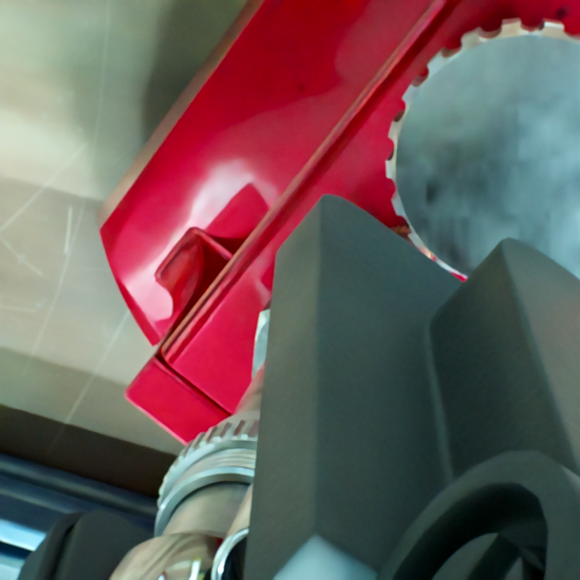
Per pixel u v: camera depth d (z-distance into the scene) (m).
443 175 0.092
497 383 0.057
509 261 0.066
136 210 0.173
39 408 0.208
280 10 0.161
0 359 0.207
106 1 0.185
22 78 0.191
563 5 0.113
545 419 0.051
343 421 0.053
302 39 0.161
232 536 0.060
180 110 0.170
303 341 0.061
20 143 0.194
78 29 0.187
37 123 0.193
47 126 0.193
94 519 0.089
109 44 0.187
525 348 0.057
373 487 0.050
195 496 0.082
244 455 0.084
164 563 0.069
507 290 0.063
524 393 0.054
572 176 0.090
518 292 0.062
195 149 0.169
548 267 0.071
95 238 0.197
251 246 0.127
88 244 0.197
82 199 0.195
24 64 0.190
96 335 0.202
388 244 0.079
